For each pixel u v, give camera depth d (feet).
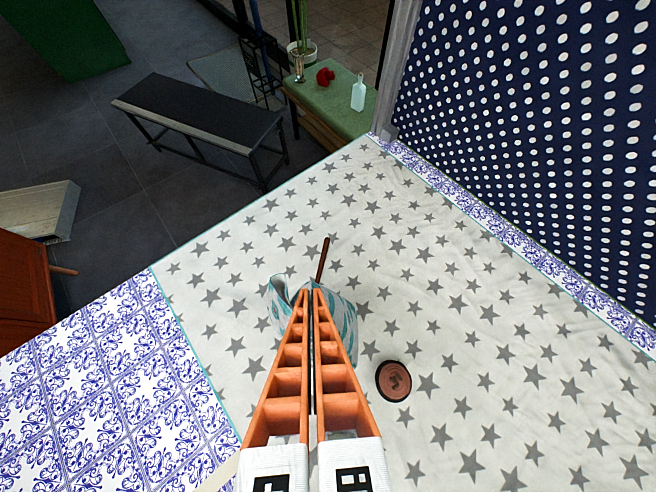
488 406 1.406
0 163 5.697
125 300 1.676
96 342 1.555
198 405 1.405
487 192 1.965
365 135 2.417
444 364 1.503
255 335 1.573
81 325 1.601
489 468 1.283
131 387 1.444
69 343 1.551
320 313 0.394
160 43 8.123
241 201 5.240
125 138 6.091
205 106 4.651
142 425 1.362
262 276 1.753
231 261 1.805
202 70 7.422
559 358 1.521
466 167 1.981
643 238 1.372
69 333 1.578
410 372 1.482
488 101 1.577
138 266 4.560
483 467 1.285
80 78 7.142
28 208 4.799
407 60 1.842
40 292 3.572
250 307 1.654
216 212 5.110
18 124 6.303
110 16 8.947
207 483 1.254
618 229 1.436
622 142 1.218
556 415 1.388
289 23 5.992
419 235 1.910
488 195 1.974
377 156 2.290
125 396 1.424
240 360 1.508
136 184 5.436
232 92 6.936
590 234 1.566
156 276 1.750
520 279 1.752
